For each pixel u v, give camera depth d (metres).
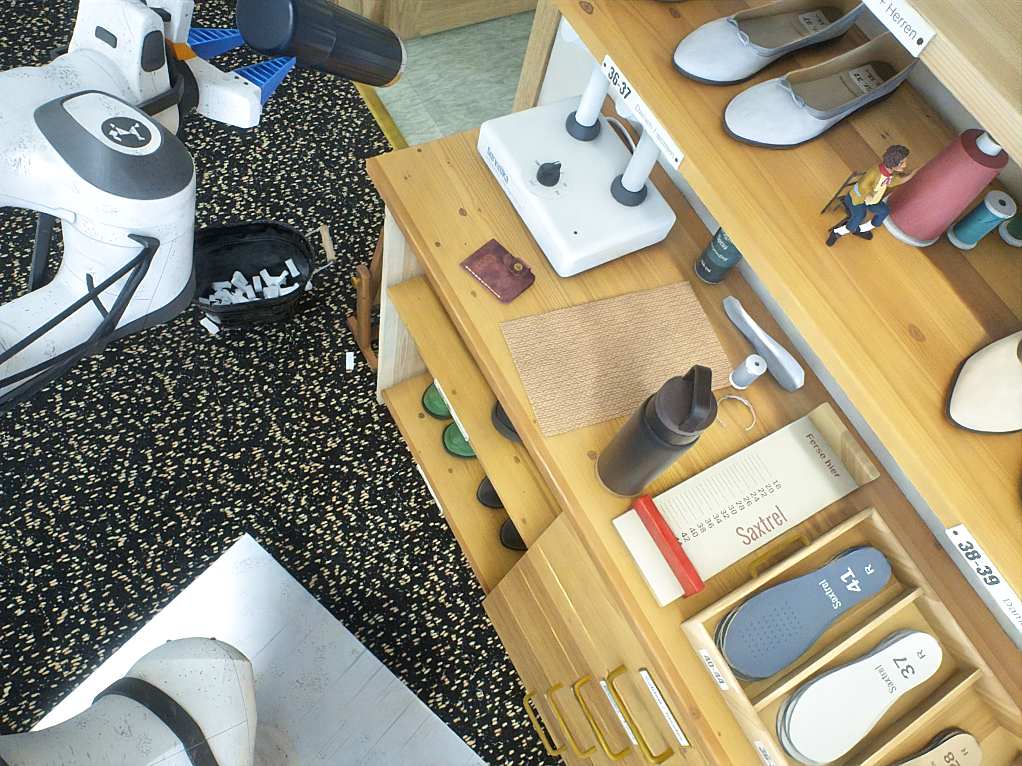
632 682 1.002
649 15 0.767
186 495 1.721
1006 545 0.574
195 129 2.169
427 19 2.444
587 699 1.218
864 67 0.779
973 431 0.605
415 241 1.053
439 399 1.784
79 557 1.622
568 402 0.985
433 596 1.728
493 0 2.522
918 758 0.849
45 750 0.471
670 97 0.720
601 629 1.028
